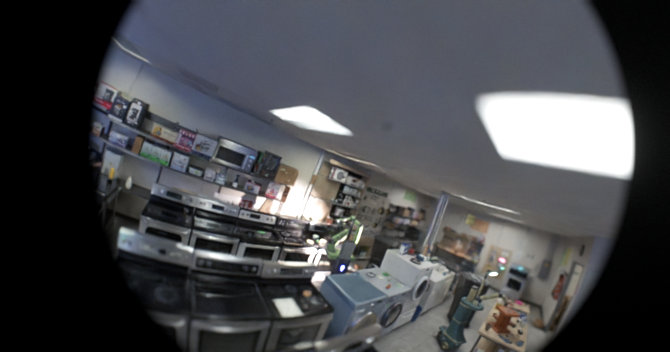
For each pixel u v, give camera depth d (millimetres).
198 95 3157
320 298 2104
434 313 3857
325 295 2476
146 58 1860
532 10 264
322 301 2056
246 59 991
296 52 758
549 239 5532
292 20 560
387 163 3118
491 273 2834
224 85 1861
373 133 1611
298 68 904
